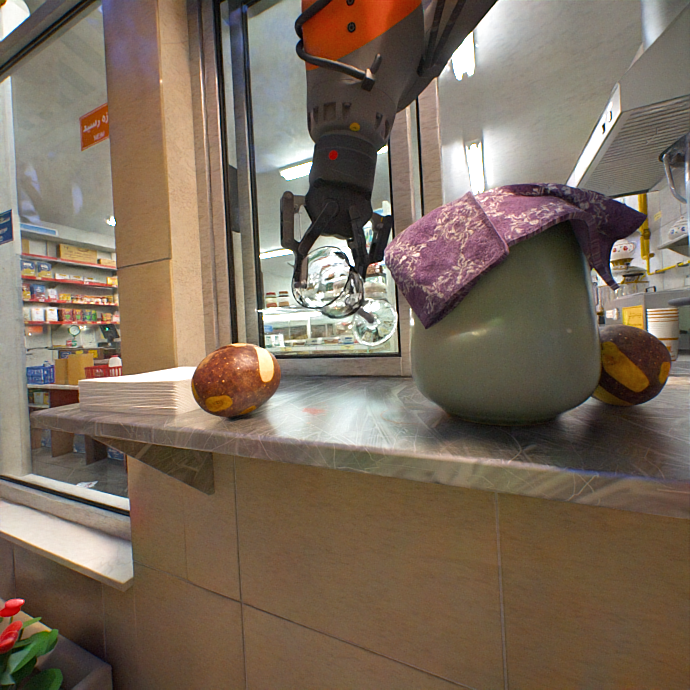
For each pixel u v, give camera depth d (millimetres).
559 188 224
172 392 355
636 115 1317
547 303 222
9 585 908
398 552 440
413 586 432
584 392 230
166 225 612
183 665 621
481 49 2204
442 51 389
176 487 617
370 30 320
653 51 1216
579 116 2987
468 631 405
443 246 233
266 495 529
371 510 454
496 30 2068
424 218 259
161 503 636
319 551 491
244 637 559
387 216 402
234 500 558
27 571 864
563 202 210
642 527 332
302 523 502
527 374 221
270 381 325
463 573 406
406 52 347
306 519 499
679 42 1185
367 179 367
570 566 359
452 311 244
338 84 332
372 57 328
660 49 1207
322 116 347
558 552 363
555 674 367
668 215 1996
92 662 676
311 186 373
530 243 225
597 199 221
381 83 338
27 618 795
